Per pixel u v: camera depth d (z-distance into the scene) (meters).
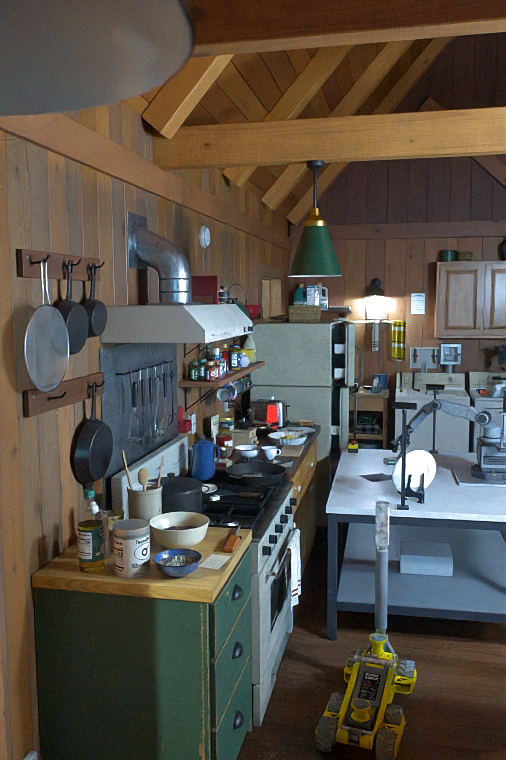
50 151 2.438
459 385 7.023
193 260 4.125
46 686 2.403
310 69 4.527
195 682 2.281
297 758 2.793
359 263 7.384
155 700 2.320
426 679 3.366
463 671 3.436
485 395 6.594
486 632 3.835
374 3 1.688
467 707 3.134
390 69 5.801
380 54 5.682
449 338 7.276
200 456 3.566
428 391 6.890
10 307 2.205
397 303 7.348
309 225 3.298
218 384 3.834
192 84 3.191
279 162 3.325
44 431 2.430
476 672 3.426
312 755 2.811
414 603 3.664
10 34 0.465
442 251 7.028
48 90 0.482
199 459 3.567
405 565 4.061
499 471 4.109
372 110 6.968
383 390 7.254
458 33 1.720
